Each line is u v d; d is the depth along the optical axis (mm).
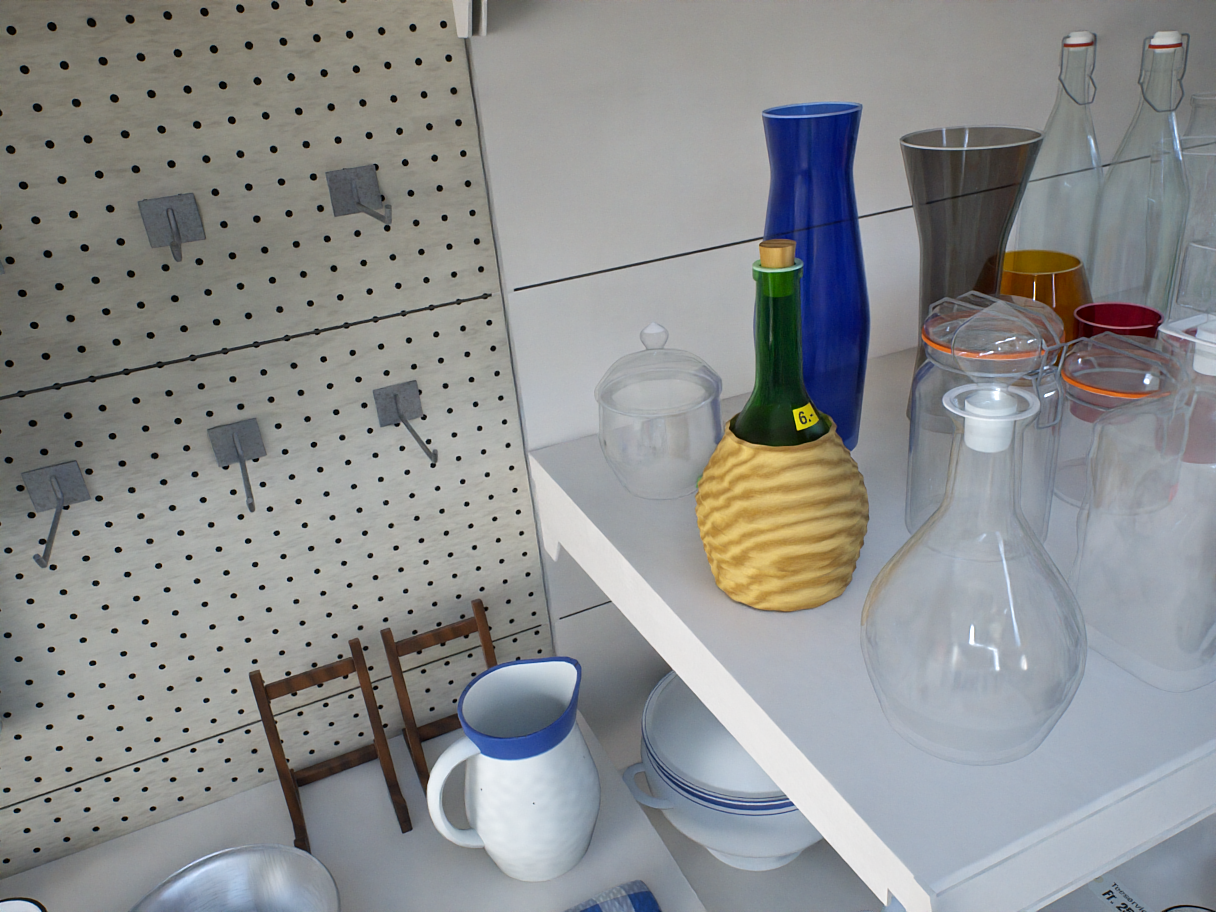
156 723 872
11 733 820
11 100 656
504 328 870
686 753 925
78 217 699
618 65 824
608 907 758
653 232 897
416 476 889
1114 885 940
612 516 800
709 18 842
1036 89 1023
